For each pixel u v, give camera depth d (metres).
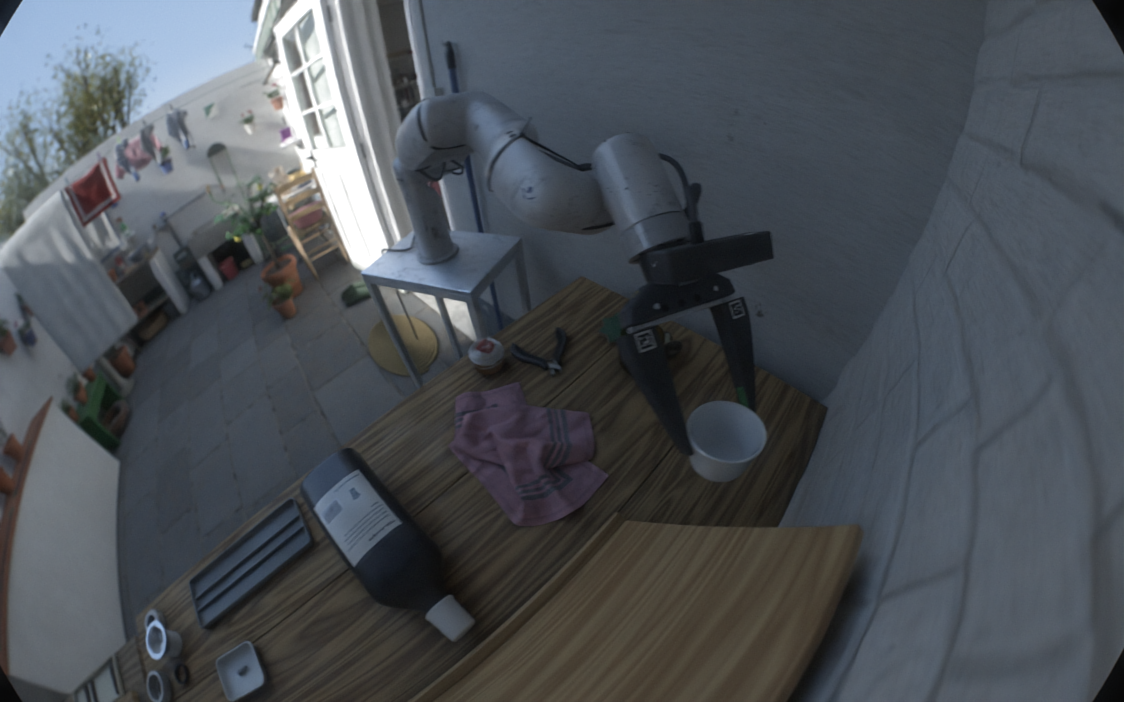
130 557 0.907
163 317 2.555
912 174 0.309
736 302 0.355
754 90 0.416
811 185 0.443
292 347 2.093
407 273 0.929
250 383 1.868
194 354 2.154
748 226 0.571
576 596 0.346
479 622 0.370
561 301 0.809
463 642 0.350
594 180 0.376
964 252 0.189
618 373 0.650
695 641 0.180
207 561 0.380
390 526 0.390
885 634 0.096
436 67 0.871
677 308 0.334
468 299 0.860
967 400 0.139
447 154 0.554
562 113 0.705
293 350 2.070
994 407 0.102
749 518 0.439
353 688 0.289
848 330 0.521
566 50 0.586
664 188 0.321
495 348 0.654
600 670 0.210
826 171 0.412
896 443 0.219
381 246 2.141
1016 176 0.104
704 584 0.229
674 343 0.651
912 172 0.308
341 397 1.755
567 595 0.361
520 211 0.356
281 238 3.624
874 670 0.083
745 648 0.147
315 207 2.364
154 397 1.814
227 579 0.364
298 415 1.675
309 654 0.312
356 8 1.144
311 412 1.689
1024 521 0.051
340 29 1.150
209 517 1.197
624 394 0.616
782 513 0.435
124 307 1.395
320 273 2.778
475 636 0.357
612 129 0.649
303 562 0.411
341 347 2.043
